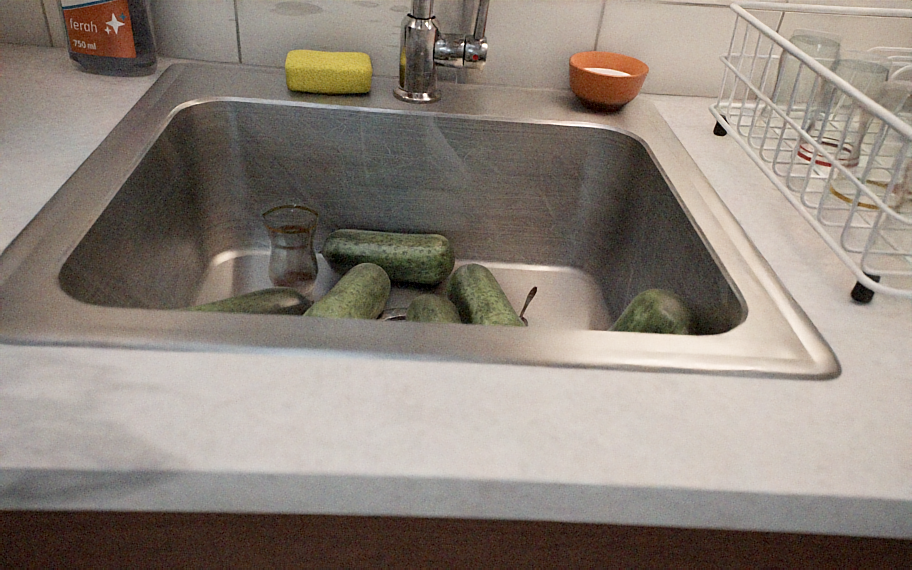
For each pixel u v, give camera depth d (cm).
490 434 40.6
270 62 87.1
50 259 50.6
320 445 38.9
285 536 46.0
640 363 46.3
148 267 66.1
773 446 41.8
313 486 38.0
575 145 81.4
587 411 42.8
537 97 85.8
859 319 53.1
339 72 79.3
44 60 82.1
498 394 43.3
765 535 47.1
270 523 45.3
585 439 40.9
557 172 82.8
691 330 58.6
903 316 53.9
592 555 47.9
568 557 47.9
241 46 86.0
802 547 47.8
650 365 46.3
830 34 87.3
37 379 41.5
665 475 39.3
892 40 88.0
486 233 86.2
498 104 82.9
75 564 46.7
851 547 47.9
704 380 46.0
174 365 43.2
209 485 37.6
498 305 72.2
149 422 39.4
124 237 61.0
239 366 43.6
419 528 46.0
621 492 38.8
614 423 42.2
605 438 41.1
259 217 84.3
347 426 40.2
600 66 86.6
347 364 44.4
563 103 84.8
